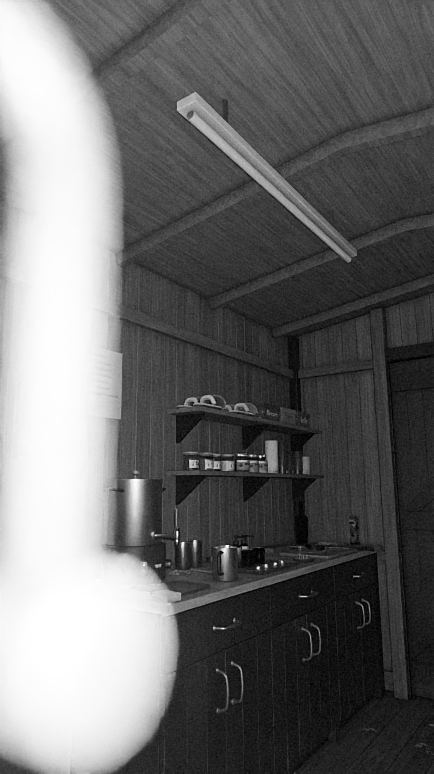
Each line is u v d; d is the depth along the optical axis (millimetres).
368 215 2417
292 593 2333
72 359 61
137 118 1705
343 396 3629
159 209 2193
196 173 1999
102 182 1988
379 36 1437
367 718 2826
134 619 57
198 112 1517
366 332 3599
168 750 1602
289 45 1500
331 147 1888
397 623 3154
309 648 2405
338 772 2292
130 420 2448
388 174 2115
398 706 2978
